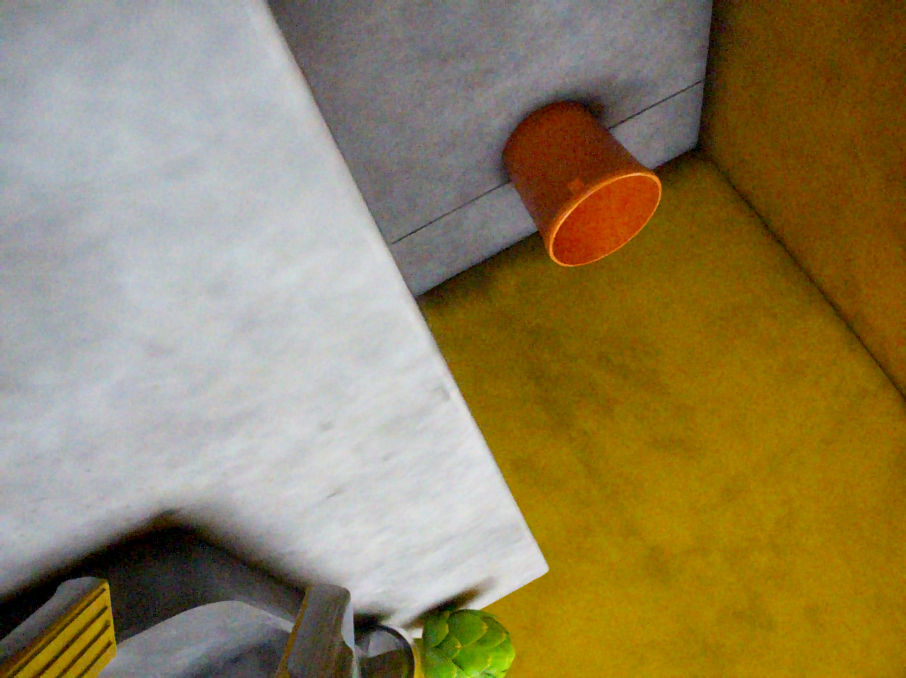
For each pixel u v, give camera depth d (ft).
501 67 4.892
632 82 5.610
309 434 1.237
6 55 0.538
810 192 5.402
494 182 5.817
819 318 5.862
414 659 2.406
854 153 4.689
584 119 5.319
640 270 6.298
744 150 6.000
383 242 0.949
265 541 1.511
